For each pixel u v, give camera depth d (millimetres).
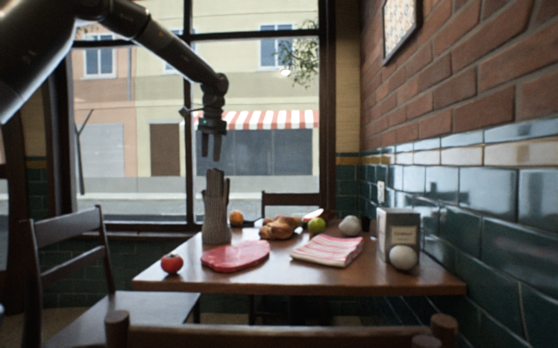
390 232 820
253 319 1471
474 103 642
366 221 1184
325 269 779
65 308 2092
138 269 2053
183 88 2064
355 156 1925
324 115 2009
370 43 1601
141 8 656
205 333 322
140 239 1978
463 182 692
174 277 732
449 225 761
